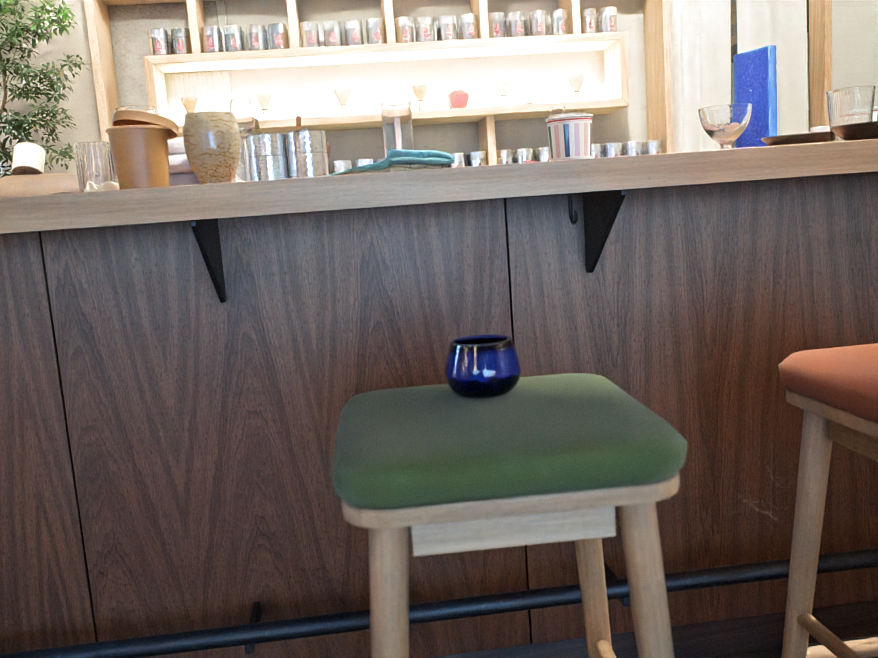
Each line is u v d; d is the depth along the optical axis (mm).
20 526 1420
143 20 3178
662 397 1522
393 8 3282
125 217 1136
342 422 934
